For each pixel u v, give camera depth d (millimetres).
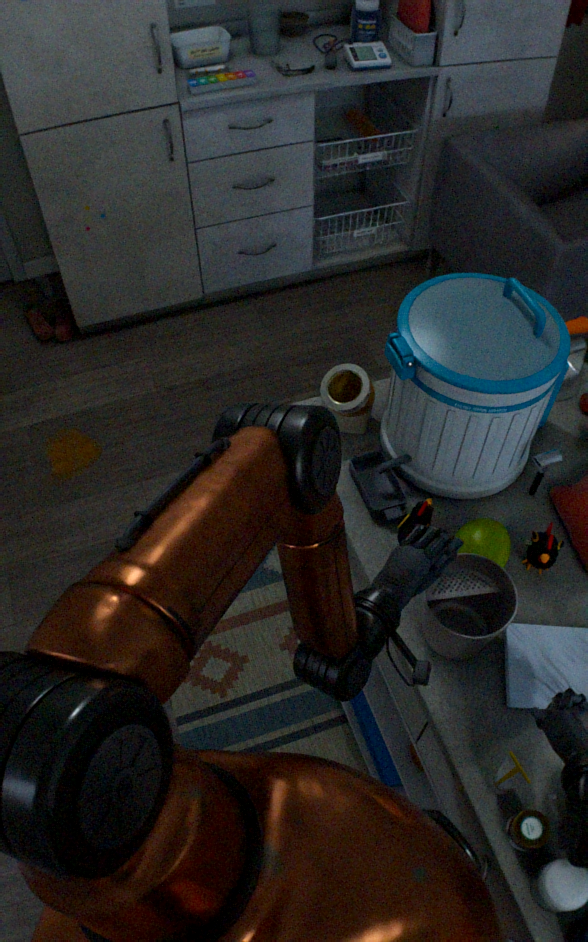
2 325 2762
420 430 1089
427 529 890
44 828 305
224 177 2341
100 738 337
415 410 1068
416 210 2772
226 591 480
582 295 2107
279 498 544
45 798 306
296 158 2377
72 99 1943
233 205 2444
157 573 424
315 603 700
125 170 2190
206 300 2817
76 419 2466
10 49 1764
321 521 642
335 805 493
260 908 436
